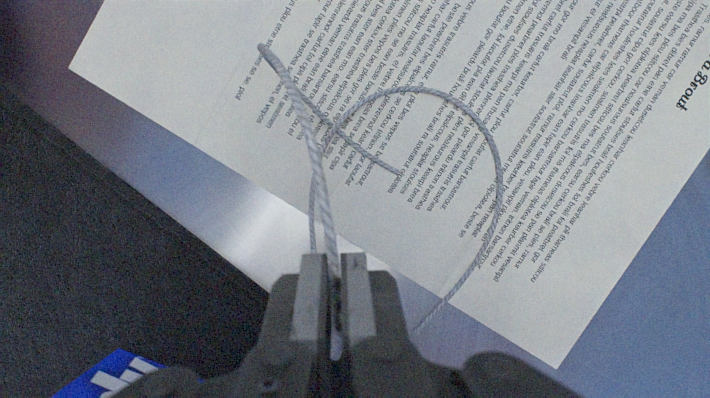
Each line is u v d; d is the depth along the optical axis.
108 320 0.247
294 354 0.083
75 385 0.207
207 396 0.081
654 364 0.245
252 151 0.241
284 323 0.100
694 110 0.233
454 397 0.080
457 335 0.247
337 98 0.238
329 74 0.237
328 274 0.119
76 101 0.242
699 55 0.231
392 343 0.083
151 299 0.246
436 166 0.239
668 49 0.231
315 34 0.235
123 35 0.238
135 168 0.244
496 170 0.239
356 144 0.237
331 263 0.116
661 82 0.233
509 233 0.241
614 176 0.237
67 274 0.246
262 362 0.081
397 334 0.096
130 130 0.242
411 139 0.238
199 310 0.246
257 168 0.242
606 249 0.240
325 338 0.092
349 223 0.243
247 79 0.238
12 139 0.241
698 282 0.241
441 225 0.242
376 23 0.234
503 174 0.239
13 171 0.242
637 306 0.243
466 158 0.239
